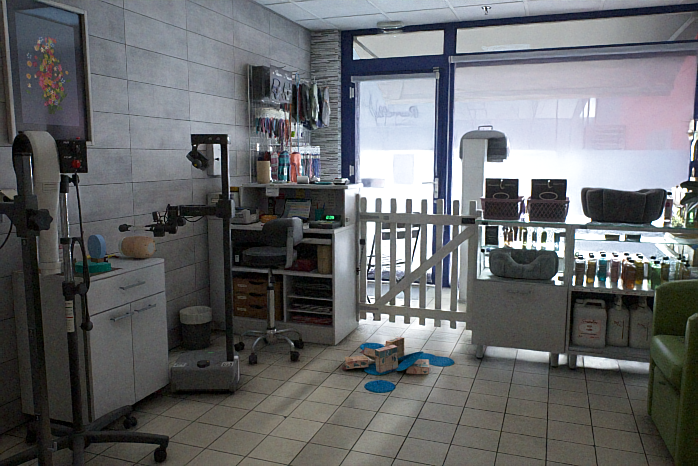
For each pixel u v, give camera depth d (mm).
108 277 2654
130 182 3402
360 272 4297
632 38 5457
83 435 2376
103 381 2654
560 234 3385
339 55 5722
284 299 4031
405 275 4180
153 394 3086
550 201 3403
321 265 3913
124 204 3364
